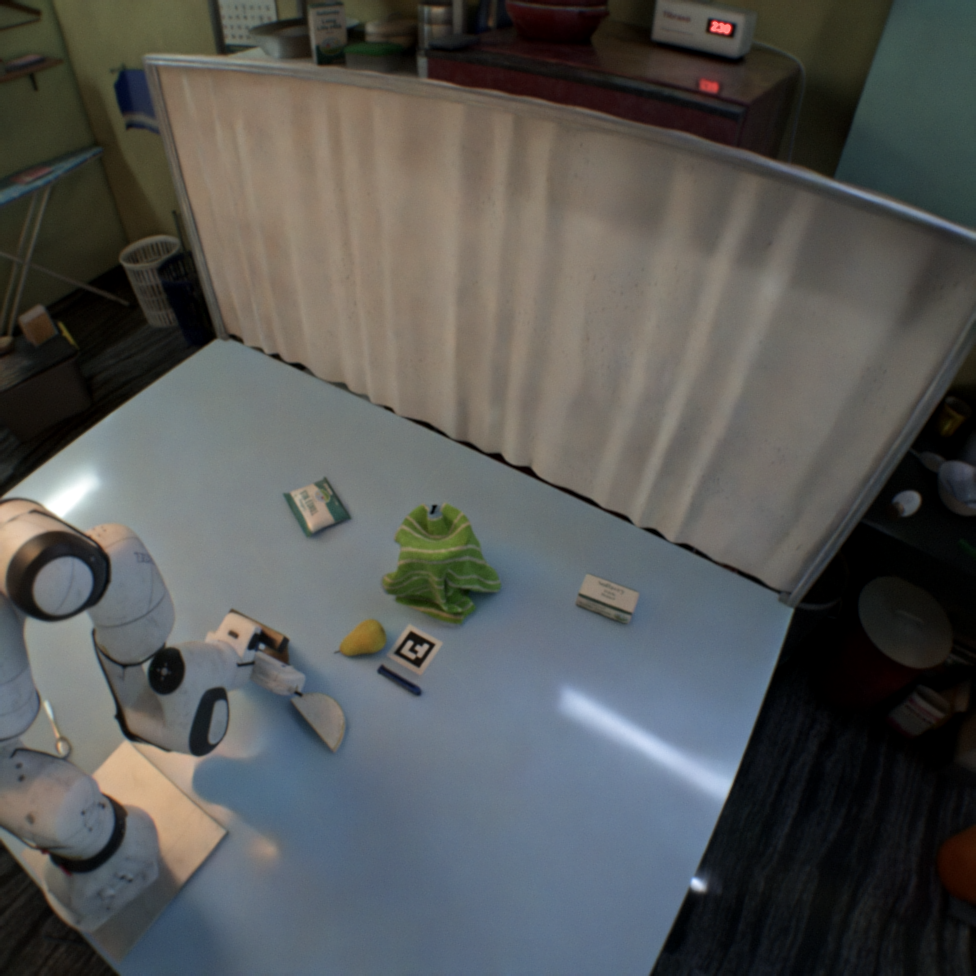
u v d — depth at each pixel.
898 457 0.958
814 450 1.079
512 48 1.078
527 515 1.479
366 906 0.936
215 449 1.606
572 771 1.091
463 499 1.508
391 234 1.299
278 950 0.883
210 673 0.925
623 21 1.413
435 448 1.618
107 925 0.877
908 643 1.599
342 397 1.745
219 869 0.961
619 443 1.341
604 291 1.118
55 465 1.563
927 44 0.887
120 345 3.106
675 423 1.213
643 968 0.875
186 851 0.968
